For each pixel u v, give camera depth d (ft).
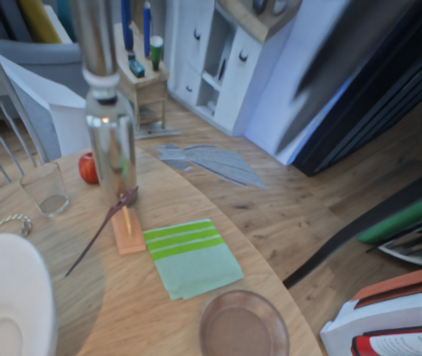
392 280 2.492
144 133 5.569
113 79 0.425
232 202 4.258
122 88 4.858
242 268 0.905
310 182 5.206
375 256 4.159
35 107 2.328
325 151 4.805
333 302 3.601
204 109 6.266
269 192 4.598
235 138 5.939
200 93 6.066
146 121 5.260
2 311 0.769
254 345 0.789
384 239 4.352
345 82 0.256
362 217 0.850
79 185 1.069
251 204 4.293
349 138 4.886
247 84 4.847
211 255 0.903
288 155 5.232
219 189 4.394
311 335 0.820
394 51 4.147
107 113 0.458
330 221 4.570
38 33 3.129
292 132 0.243
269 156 5.613
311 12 4.534
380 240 4.345
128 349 0.793
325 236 4.296
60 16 5.232
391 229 3.975
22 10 3.047
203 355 0.706
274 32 4.538
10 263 0.698
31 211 1.012
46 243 0.933
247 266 0.909
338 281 3.809
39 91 2.257
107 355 0.786
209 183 4.455
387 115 5.182
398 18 0.236
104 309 0.837
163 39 6.735
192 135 5.708
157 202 1.015
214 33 5.433
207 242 0.924
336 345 2.905
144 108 5.409
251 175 4.762
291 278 1.807
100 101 0.448
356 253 4.190
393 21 0.237
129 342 0.801
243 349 0.784
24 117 1.262
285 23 4.593
